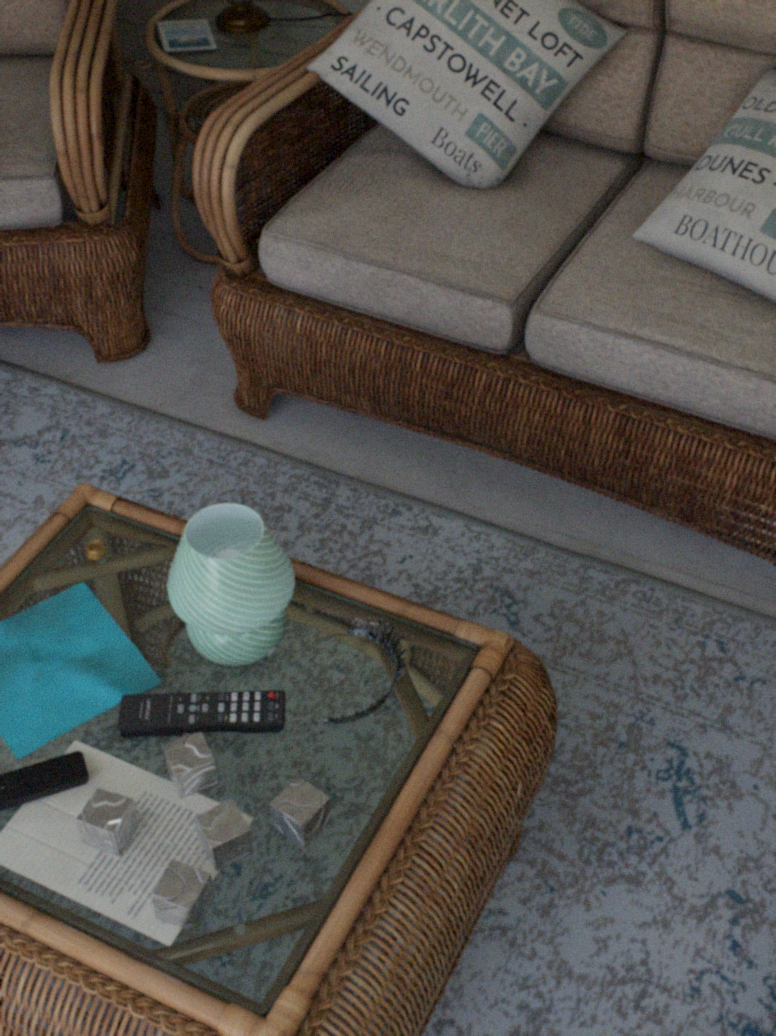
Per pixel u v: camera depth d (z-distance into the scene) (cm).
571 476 246.8
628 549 233.2
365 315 230.7
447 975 156.7
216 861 140.0
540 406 219.5
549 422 220.4
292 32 318.1
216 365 272.2
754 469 206.5
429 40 229.1
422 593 225.6
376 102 234.1
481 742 157.3
